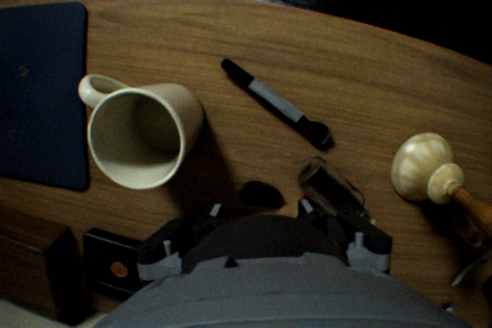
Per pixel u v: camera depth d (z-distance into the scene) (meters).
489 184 0.312
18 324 0.334
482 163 0.304
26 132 0.310
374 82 0.284
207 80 0.291
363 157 0.309
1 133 0.312
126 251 0.356
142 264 0.145
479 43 0.917
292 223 0.108
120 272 0.365
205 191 0.328
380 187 0.319
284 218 0.112
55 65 0.285
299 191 0.324
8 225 0.316
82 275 0.380
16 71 0.287
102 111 0.215
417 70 0.277
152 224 0.345
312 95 0.291
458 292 0.368
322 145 0.307
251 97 0.294
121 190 0.333
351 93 0.288
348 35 0.271
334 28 0.269
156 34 0.278
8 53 0.281
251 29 0.274
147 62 0.287
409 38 0.267
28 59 0.283
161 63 0.287
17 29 0.272
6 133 0.312
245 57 0.282
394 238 0.339
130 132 0.283
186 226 0.195
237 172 0.320
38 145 0.315
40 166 0.324
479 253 0.341
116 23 0.275
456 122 0.291
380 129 0.298
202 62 0.285
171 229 0.178
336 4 0.919
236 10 0.268
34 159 0.321
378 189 0.320
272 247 0.083
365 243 0.150
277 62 0.283
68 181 0.328
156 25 0.275
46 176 0.327
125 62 0.287
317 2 0.920
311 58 0.280
